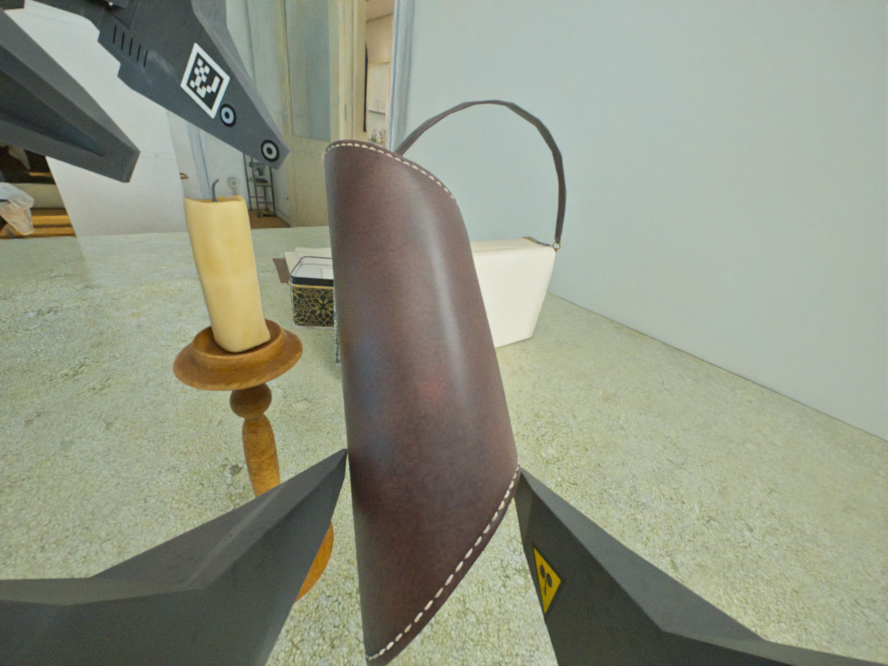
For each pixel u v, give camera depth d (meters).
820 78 0.325
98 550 0.169
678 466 0.274
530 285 0.375
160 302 0.389
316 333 0.376
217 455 0.225
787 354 0.385
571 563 0.070
